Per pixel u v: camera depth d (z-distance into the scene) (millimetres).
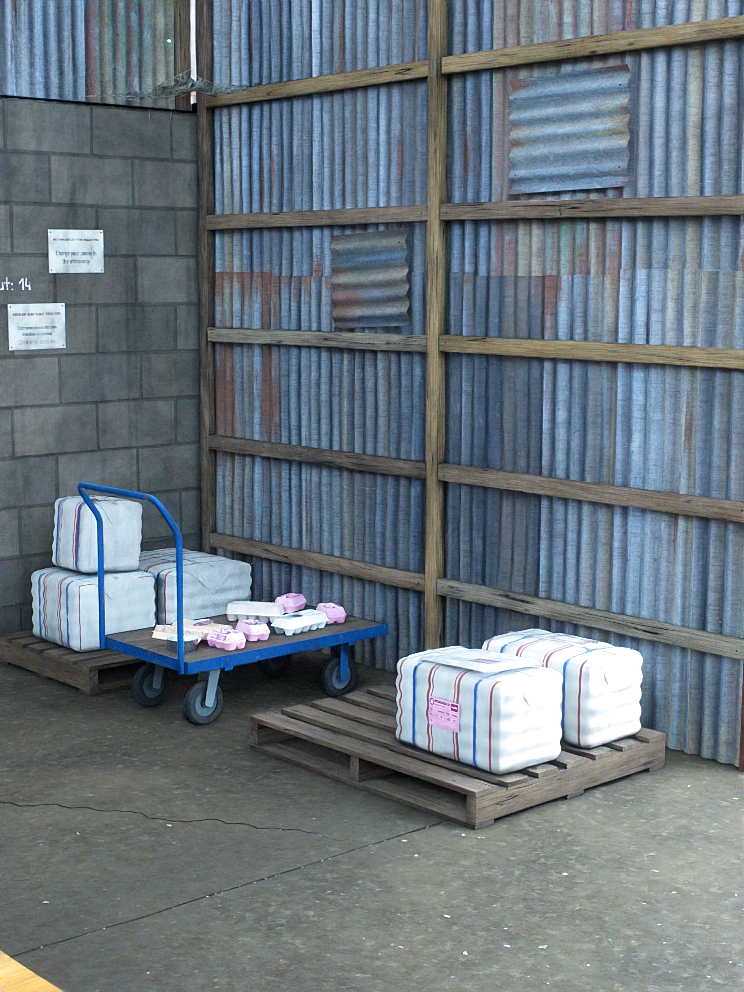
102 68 7499
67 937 4247
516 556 6501
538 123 6185
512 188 6316
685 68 5671
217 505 8028
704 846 4948
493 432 6535
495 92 6357
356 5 6939
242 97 7494
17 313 7236
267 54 7427
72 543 7004
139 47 7613
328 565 7326
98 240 7483
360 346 7024
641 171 5849
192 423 7971
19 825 5118
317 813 5252
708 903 4493
